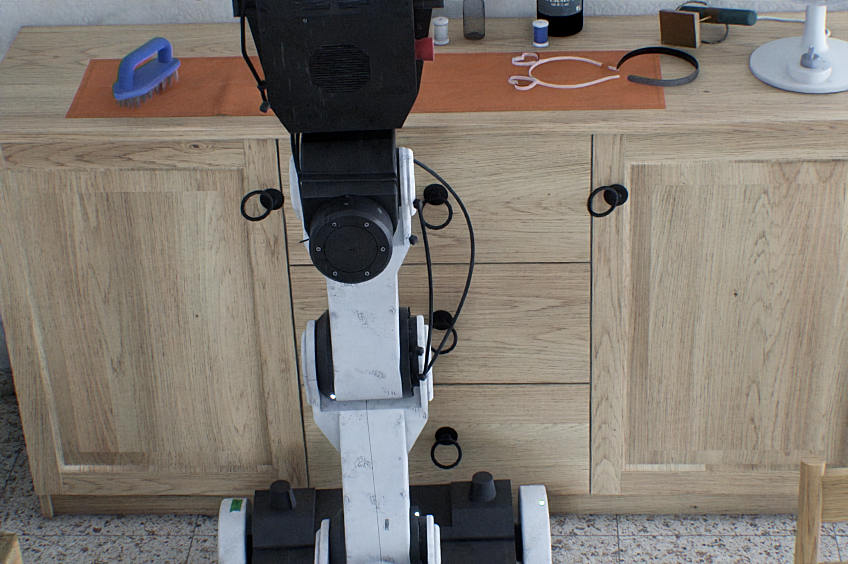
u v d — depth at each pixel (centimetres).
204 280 325.4
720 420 334.9
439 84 318.9
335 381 283.0
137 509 356.8
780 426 334.9
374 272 249.5
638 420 336.3
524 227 316.2
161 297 327.7
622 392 332.9
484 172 311.1
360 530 294.2
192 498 354.7
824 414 333.0
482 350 329.7
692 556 339.7
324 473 345.8
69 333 332.7
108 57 334.9
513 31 337.0
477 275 321.6
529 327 326.6
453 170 311.2
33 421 343.2
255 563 317.1
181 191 316.3
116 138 310.2
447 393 334.9
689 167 309.4
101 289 327.5
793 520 347.2
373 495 293.6
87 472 348.8
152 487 349.8
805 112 303.8
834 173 308.2
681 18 323.7
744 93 310.9
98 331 332.2
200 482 348.5
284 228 319.6
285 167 312.7
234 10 242.2
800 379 329.4
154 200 317.5
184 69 328.8
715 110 305.9
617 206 313.1
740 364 328.4
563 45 330.7
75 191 317.5
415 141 308.8
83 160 314.1
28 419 343.0
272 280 324.4
